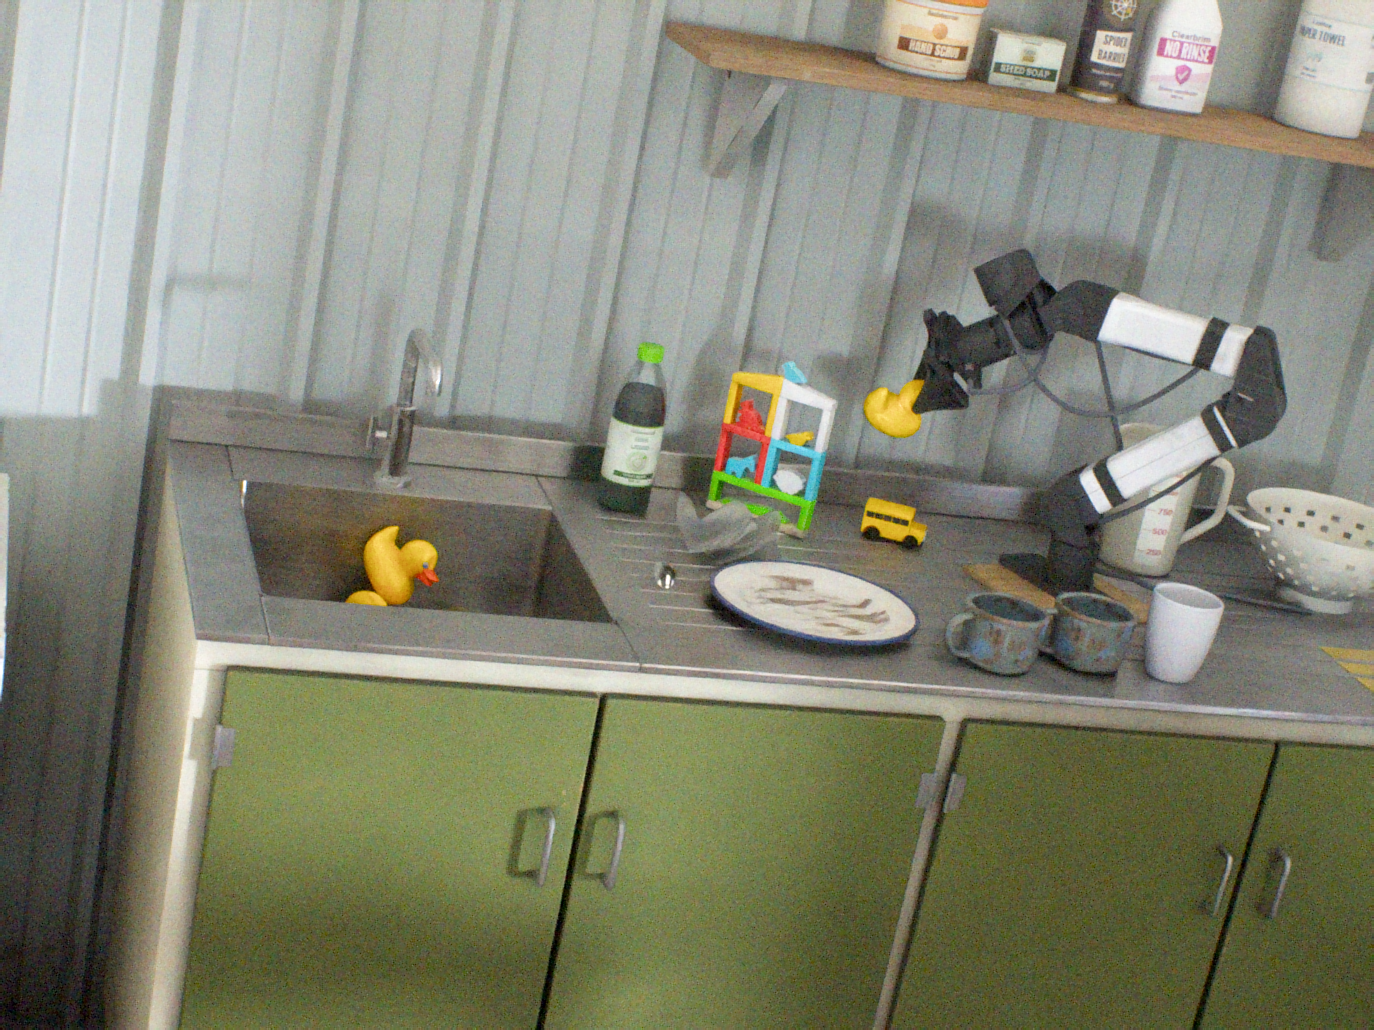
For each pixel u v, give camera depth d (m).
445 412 3.188
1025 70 3.062
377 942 2.675
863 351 3.301
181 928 2.635
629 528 3.047
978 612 2.777
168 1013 2.668
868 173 3.235
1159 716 2.836
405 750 2.599
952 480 3.329
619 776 2.672
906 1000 2.872
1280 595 3.269
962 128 3.241
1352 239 3.328
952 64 2.995
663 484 3.226
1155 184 3.329
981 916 2.854
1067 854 2.851
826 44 3.157
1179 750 2.836
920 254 3.294
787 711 2.694
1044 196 3.278
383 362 3.171
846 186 3.232
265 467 3.014
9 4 2.896
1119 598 3.106
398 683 2.572
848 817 2.761
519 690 2.613
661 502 3.168
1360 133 3.307
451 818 2.641
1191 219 3.371
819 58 2.984
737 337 3.247
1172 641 2.845
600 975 2.758
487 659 2.583
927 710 2.758
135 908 2.945
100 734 3.235
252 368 3.132
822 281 3.275
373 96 3.043
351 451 3.107
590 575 2.864
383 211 3.099
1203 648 2.853
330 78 3.002
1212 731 2.862
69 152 2.977
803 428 3.346
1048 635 2.949
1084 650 2.832
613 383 3.257
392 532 2.994
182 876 2.613
